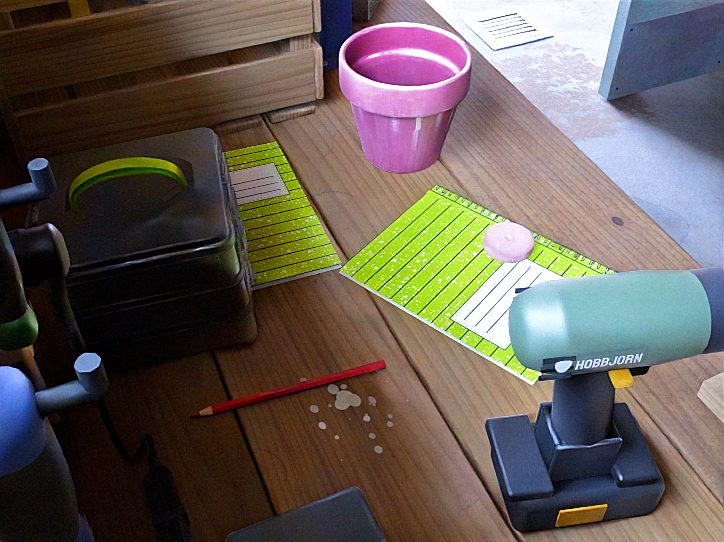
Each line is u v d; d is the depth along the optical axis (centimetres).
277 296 79.9
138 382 72.6
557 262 81.9
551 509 59.9
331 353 74.8
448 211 87.5
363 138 92.2
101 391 25.0
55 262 48.2
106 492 64.9
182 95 92.9
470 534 62.2
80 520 29.7
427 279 80.6
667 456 67.0
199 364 74.0
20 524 25.8
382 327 77.0
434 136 89.8
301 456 67.1
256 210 88.1
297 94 99.1
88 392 24.9
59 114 88.5
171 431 68.9
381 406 70.6
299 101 99.8
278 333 76.5
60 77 85.9
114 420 69.7
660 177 233.9
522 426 62.4
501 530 62.4
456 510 63.6
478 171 93.7
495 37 288.5
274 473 66.0
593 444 57.7
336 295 80.0
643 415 69.9
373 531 55.3
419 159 91.9
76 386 24.9
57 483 25.8
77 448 67.8
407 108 84.3
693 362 73.9
